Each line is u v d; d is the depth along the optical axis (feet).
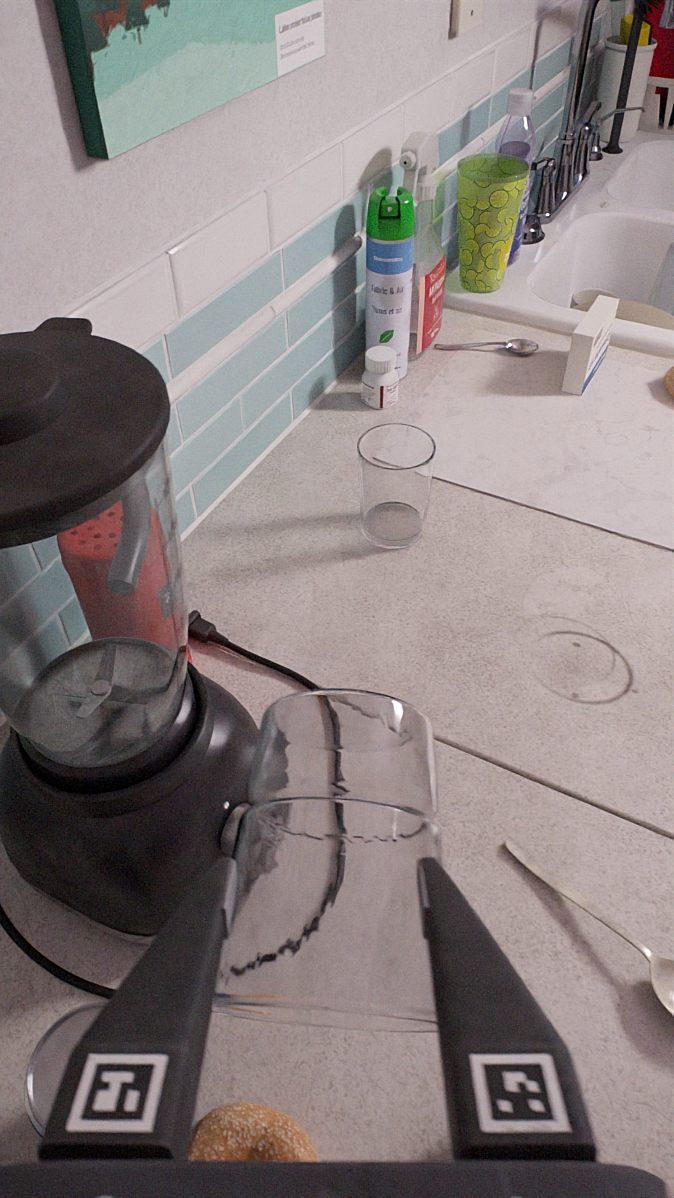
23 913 1.888
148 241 2.191
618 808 2.044
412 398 3.355
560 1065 0.568
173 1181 0.480
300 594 2.588
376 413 3.284
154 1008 0.621
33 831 1.644
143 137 1.952
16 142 1.725
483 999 0.625
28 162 1.769
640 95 5.130
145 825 1.597
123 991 0.638
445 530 2.785
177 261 2.271
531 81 4.349
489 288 3.831
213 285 2.456
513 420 3.215
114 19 1.756
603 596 2.555
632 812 2.036
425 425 3.202
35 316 1.934
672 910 1.861
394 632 2.469
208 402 2.652
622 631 2.452
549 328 3.716
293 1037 1.693
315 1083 1.633
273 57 2.286
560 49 4.597
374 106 3.018
